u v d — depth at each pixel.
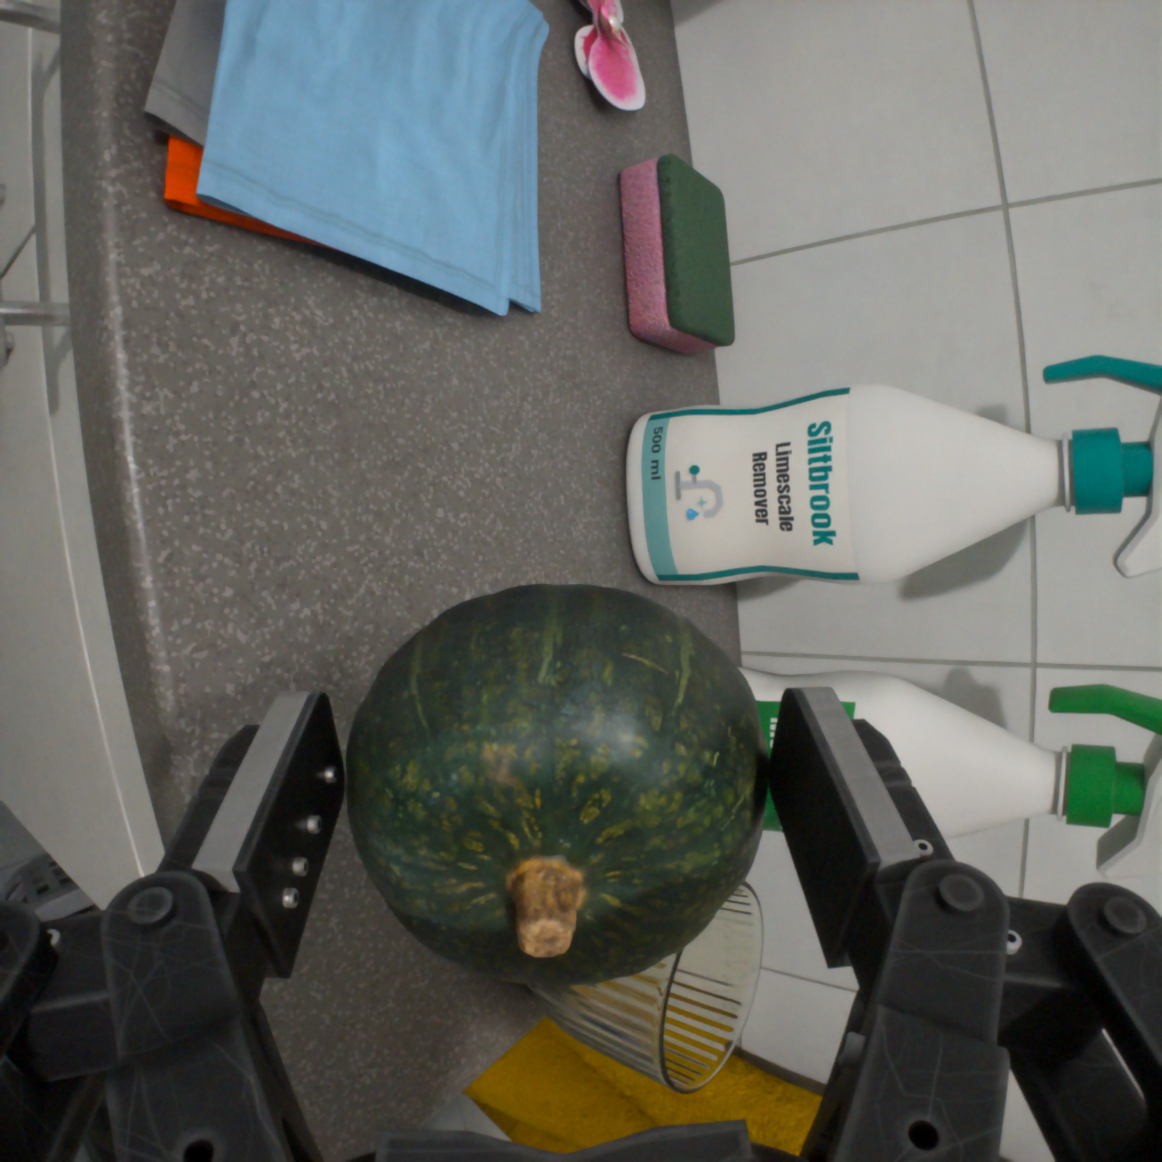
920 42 0.342
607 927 0.105
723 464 0.331
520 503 0.303
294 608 0.218
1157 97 0.284
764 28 0.390
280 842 0.086
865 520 0.294
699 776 0.099
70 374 0.272
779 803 0.113
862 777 0.091
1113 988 0.060
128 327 0.174
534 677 0.099
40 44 0.263
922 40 0.342
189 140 0.176
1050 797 0.269
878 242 0.382
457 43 0.250
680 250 0.350
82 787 0.374
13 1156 0.057
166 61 0.162
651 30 0.394
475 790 0.095
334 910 0.226
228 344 0.198
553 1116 0.539
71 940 0.068
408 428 0.255
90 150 0.165
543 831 0.099
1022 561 0.369
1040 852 0.384
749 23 0.395
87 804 0.375
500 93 0.271
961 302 0.363
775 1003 0.513
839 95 0.375
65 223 0.181
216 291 0.194
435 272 0.248
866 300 0.393
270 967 0.084
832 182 0.390
